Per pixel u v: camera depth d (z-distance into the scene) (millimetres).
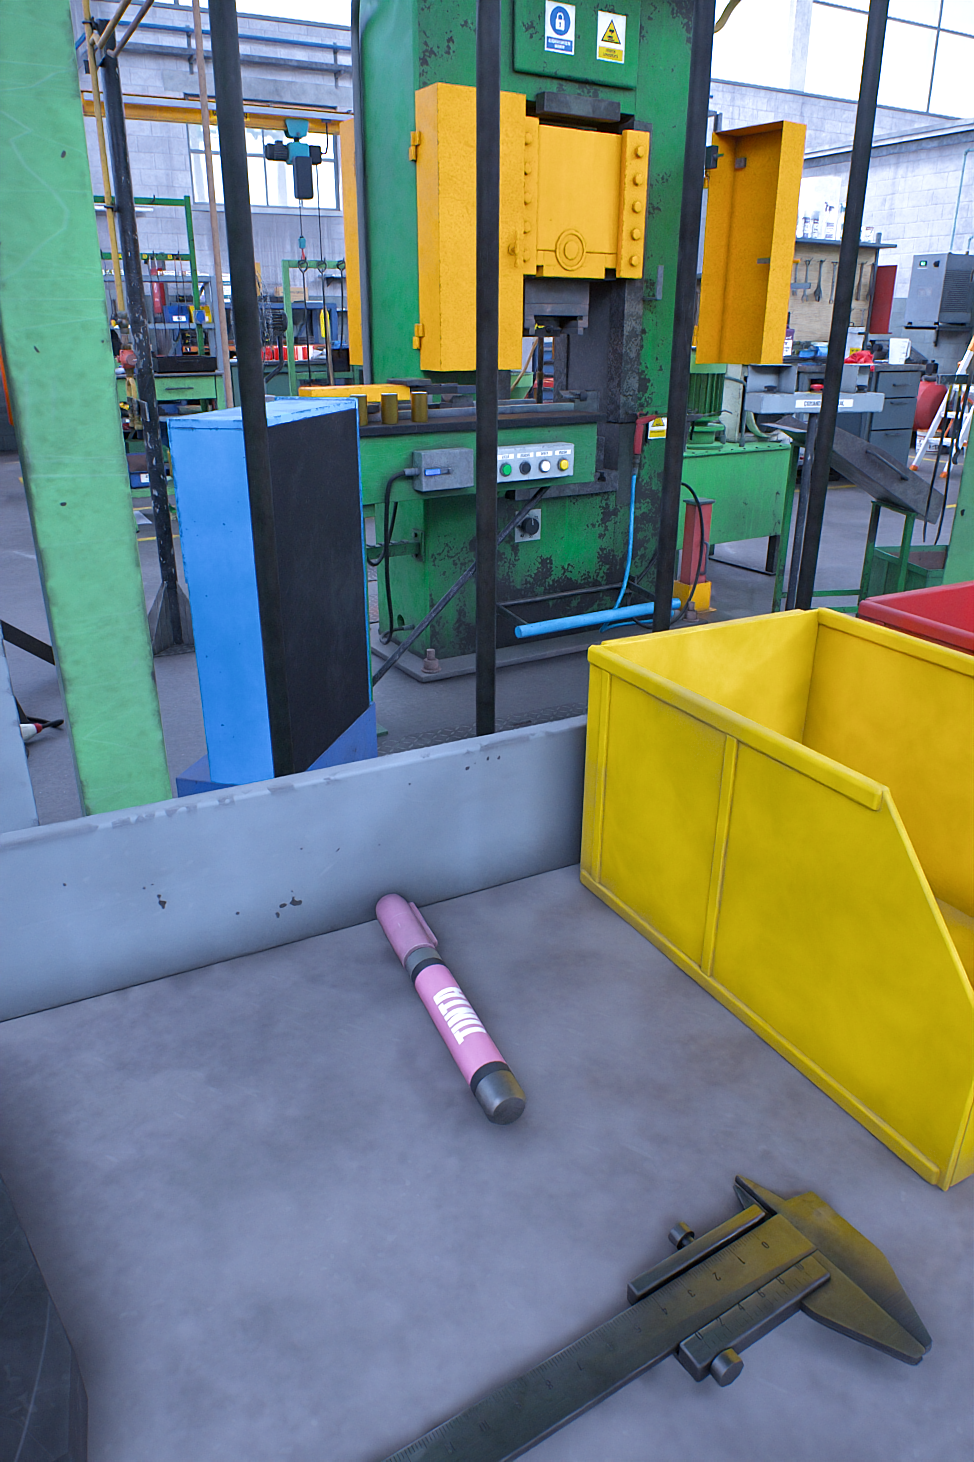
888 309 7730
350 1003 405
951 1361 261
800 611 504
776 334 3408
